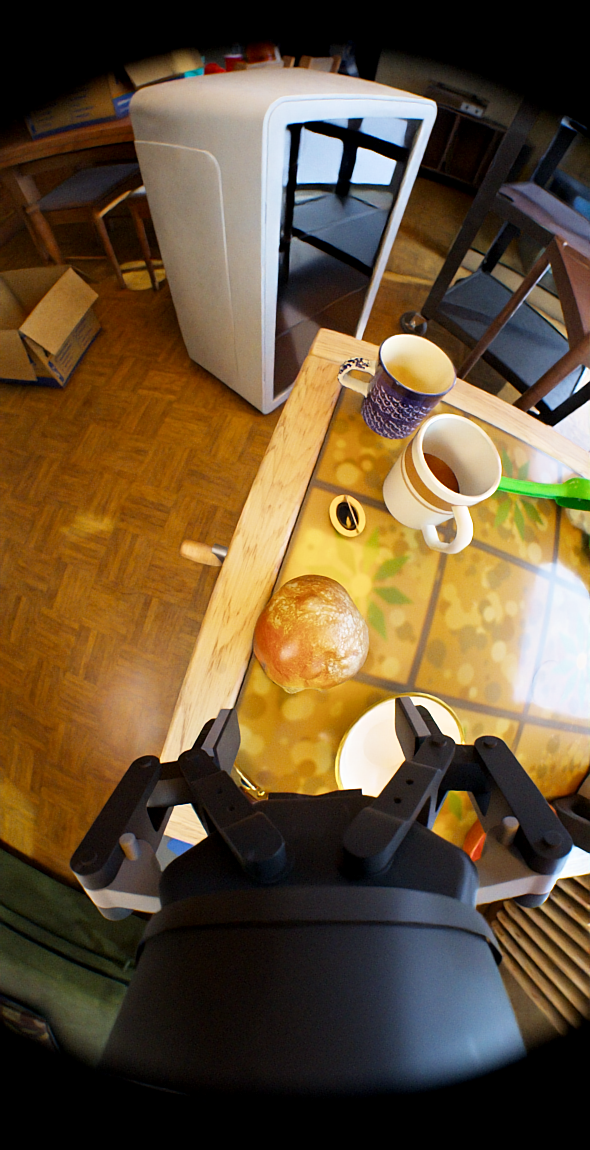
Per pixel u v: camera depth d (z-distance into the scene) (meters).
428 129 0.335
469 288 1.014
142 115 0.252
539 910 0.599
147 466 1.005
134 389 1.045
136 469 1.002
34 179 0.982
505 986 0.546
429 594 0.326
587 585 0.343
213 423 1.042
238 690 0.302
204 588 0.963
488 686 0.316
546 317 1.300
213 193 0.378
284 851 0.069
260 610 0.312
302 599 0.263
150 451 1.013
